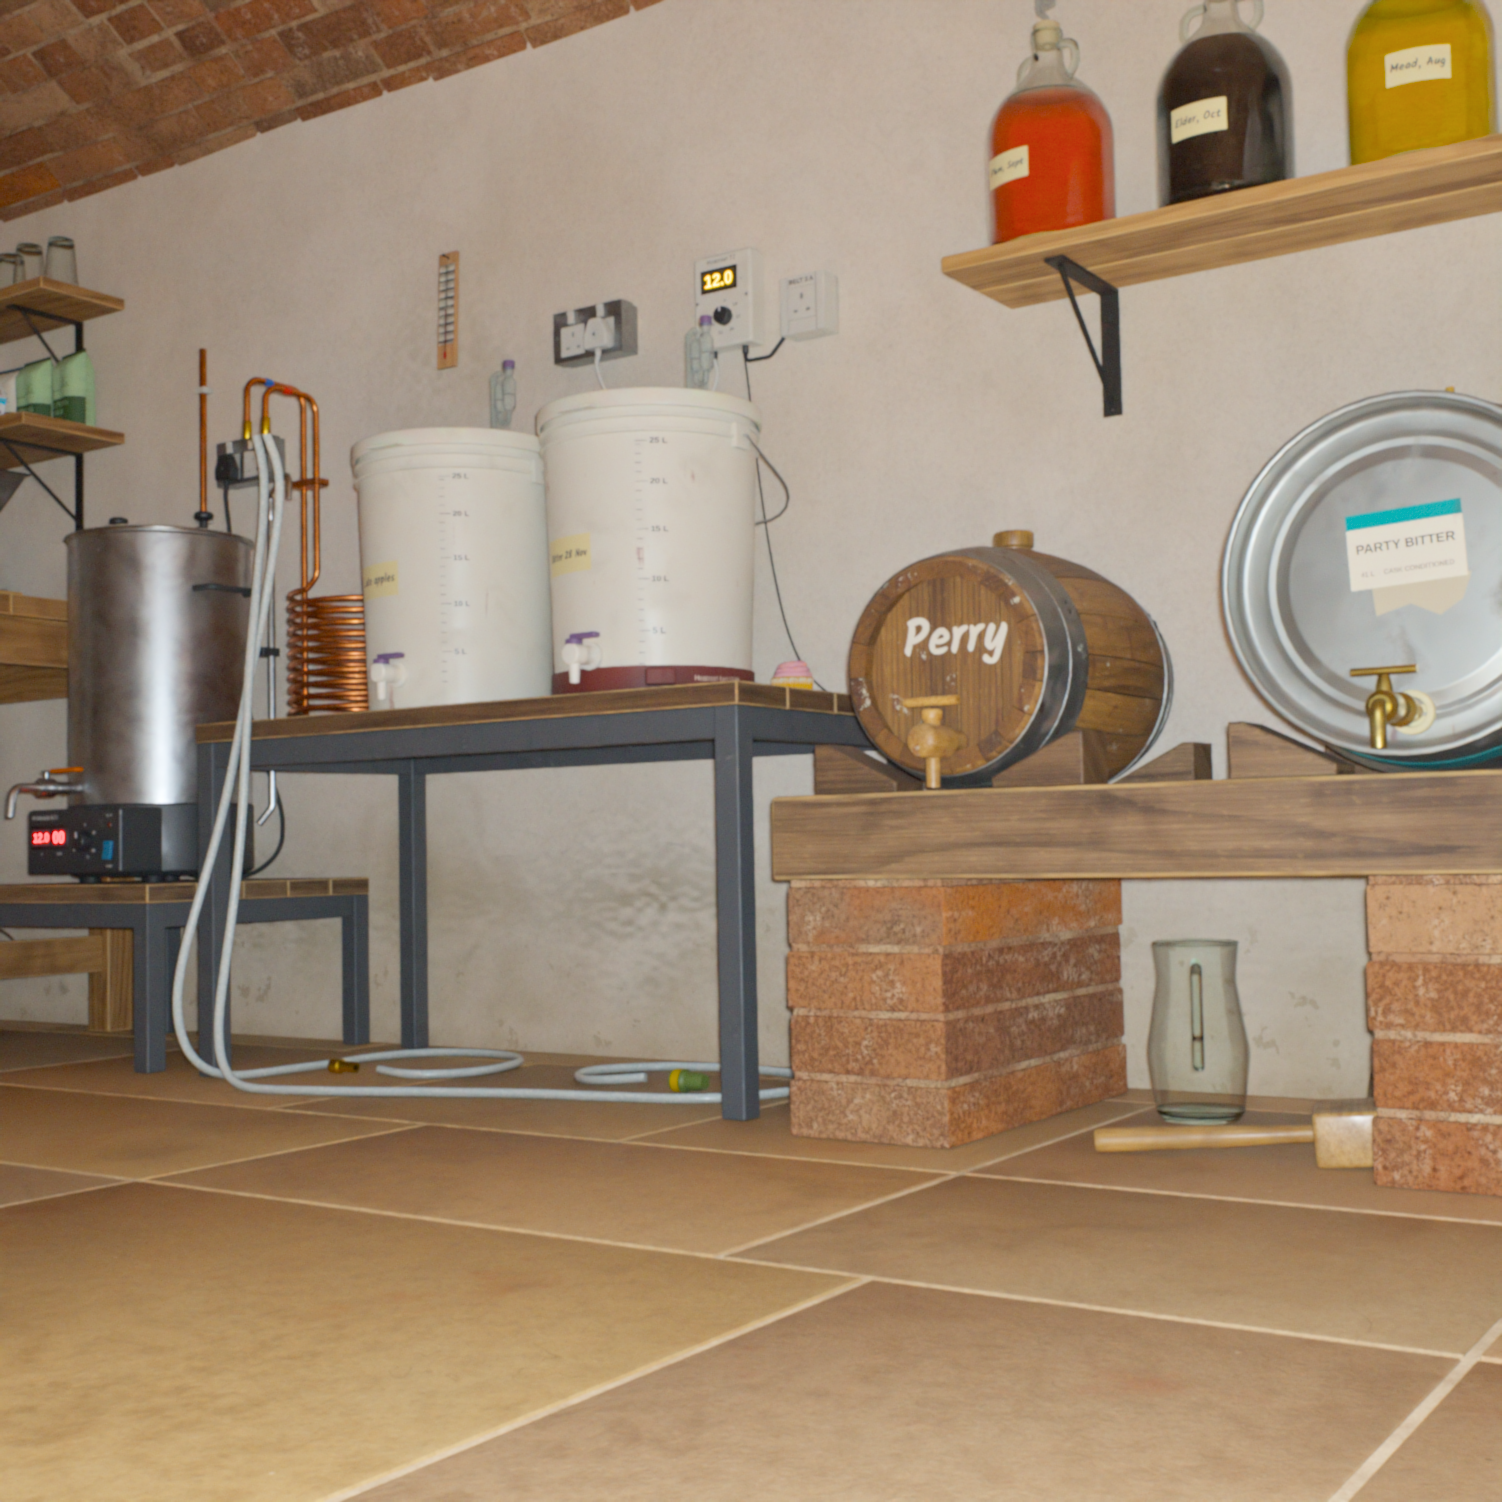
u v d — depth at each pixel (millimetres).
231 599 3174
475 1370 1196
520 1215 1706
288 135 3517
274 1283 1453
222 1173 1967
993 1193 1771
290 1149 2127
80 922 3006
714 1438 1050
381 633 2663
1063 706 2044
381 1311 1356
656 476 2421
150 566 3086
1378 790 1783
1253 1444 1021
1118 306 2537
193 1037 3470
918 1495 952
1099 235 2325
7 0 3483
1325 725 1821
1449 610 1754
